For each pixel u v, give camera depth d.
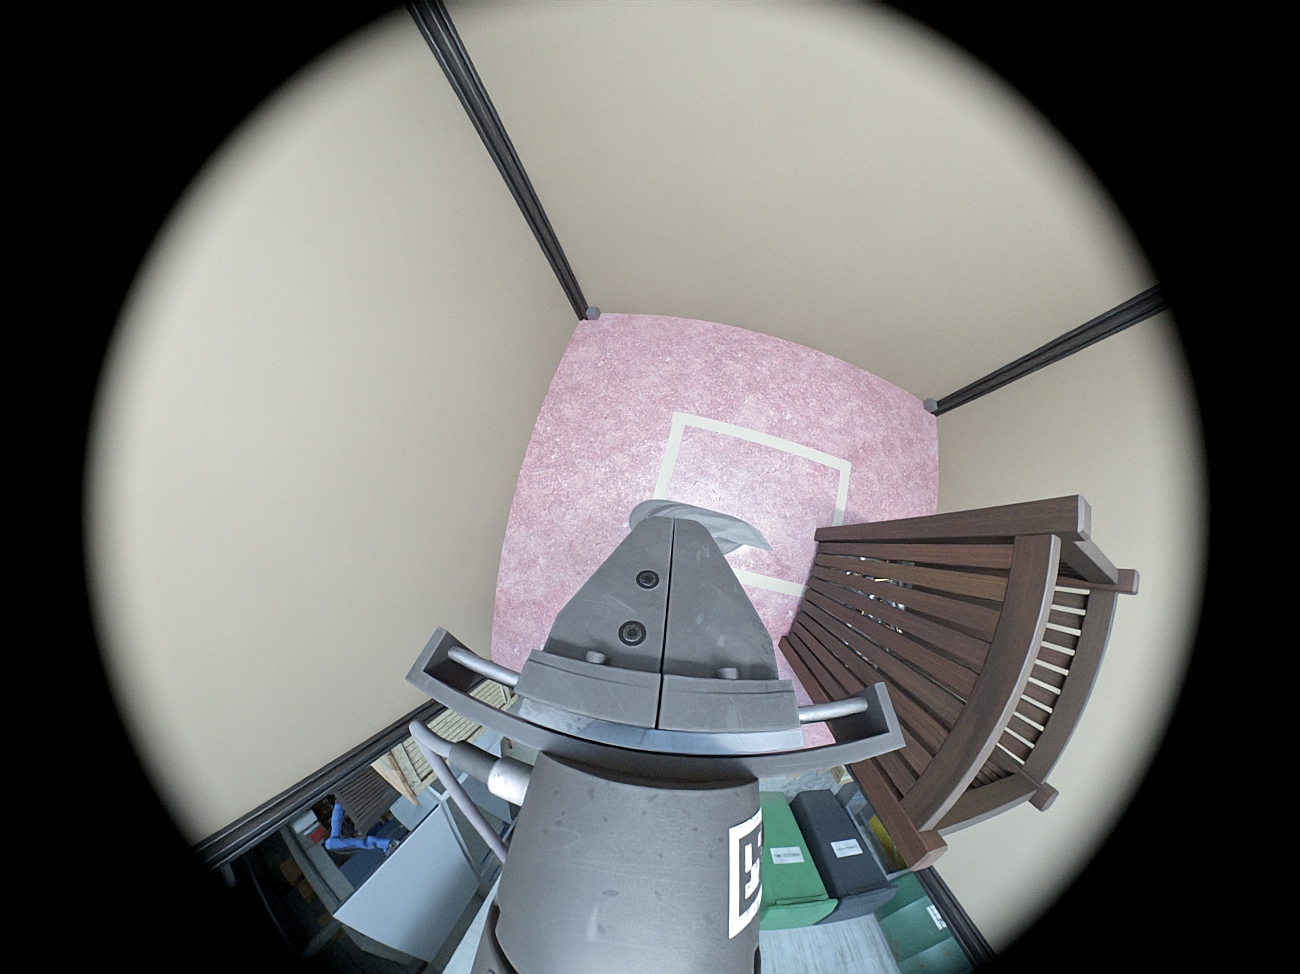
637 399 0.477
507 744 1.453
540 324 0.396
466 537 0.389
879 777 0.088
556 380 0.511
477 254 0.194
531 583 0.492
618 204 0.211
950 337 0.188
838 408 0.409
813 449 0.416
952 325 0.168
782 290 0.308
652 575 0.080
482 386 0.330
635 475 0.469
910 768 0.072
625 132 0.097
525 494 0.505
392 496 0.226
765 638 0.061
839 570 0.333
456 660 0.053
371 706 0.176
